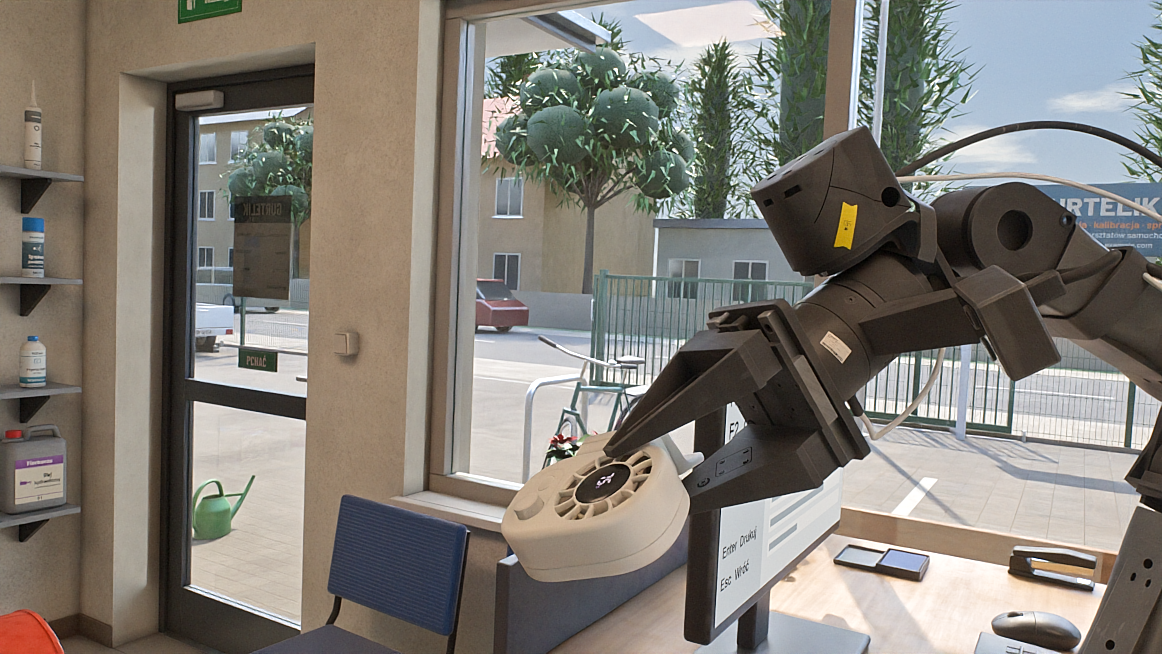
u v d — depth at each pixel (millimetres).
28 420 2994
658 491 429
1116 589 578
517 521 460
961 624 1235
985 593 1371
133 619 3190
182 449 3193
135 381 3134
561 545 435
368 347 2419
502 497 2320
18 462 2861
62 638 3176
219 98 2995
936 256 494
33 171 2800
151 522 3227
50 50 3007
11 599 3020
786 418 480
